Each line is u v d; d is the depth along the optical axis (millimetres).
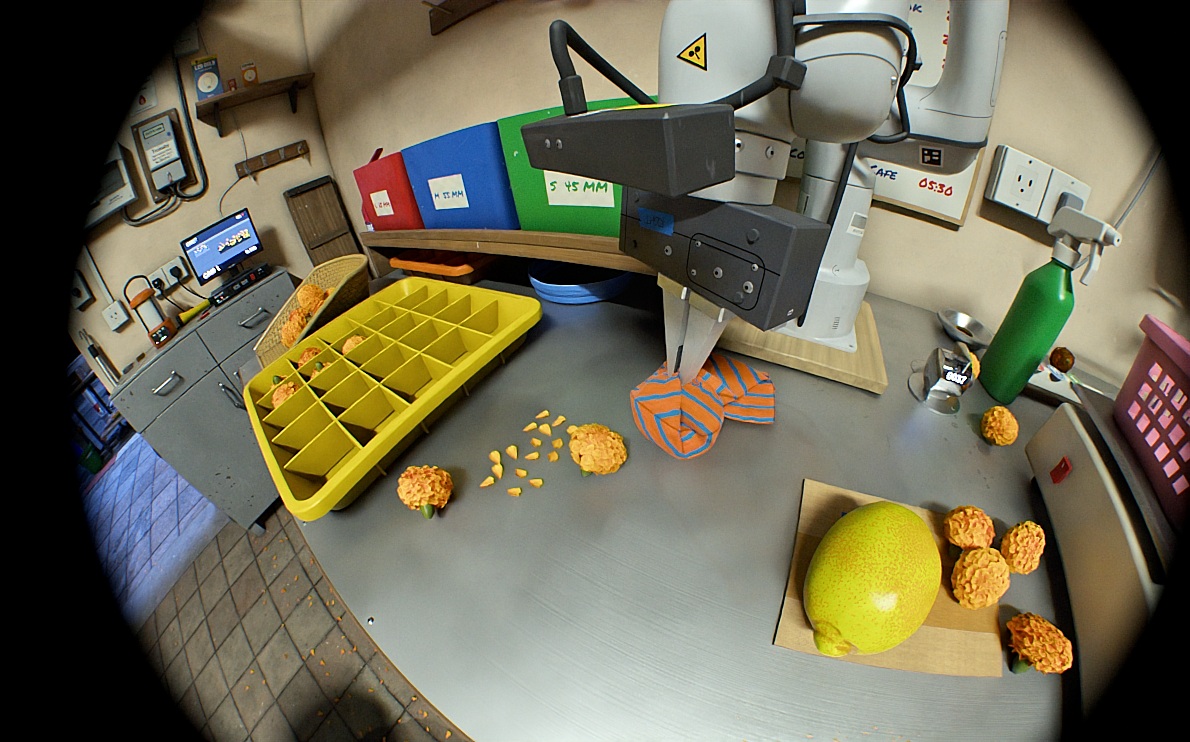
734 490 233
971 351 359
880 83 84
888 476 227
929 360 294
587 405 307
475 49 499
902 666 115
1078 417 140
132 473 763
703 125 80
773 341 348
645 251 217
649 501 229
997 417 218
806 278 159
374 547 188
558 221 366
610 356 365
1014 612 114
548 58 473
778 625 152
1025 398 275
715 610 167
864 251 464
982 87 113
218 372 633
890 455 243
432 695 119
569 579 185
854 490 222
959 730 73
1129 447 86
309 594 695
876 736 90
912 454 240
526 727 113
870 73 82
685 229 181
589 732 114
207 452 602
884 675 117
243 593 602
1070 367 282
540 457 261
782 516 213
